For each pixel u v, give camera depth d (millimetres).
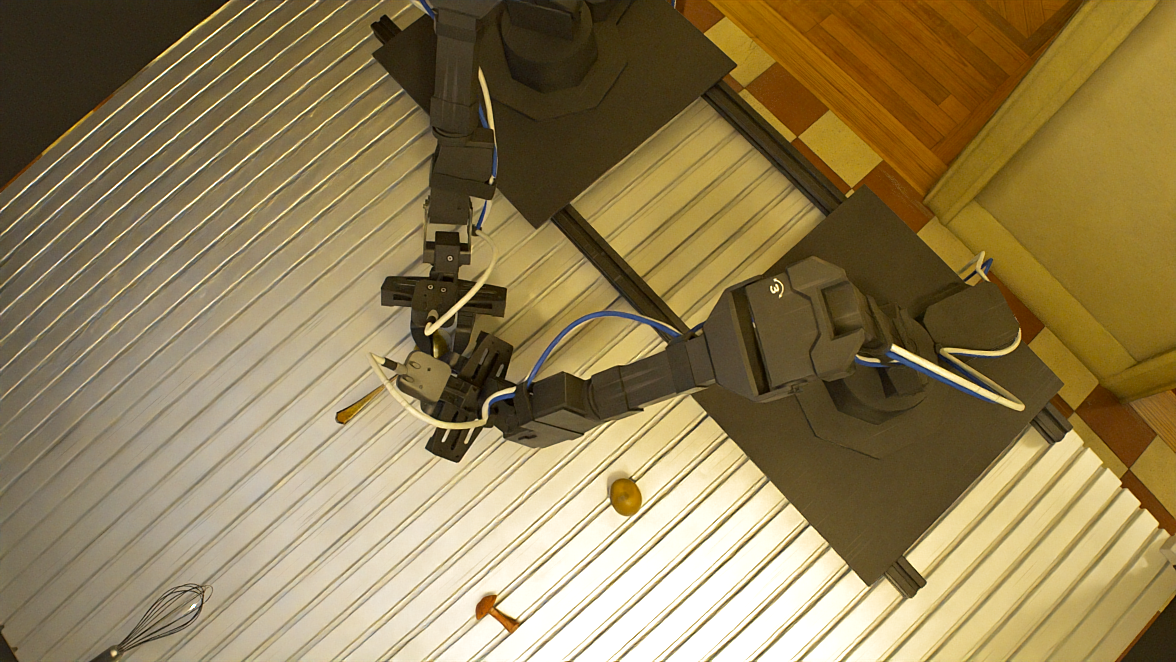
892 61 2210
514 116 1142
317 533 1050
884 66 2207
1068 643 987
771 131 1132
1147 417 1957
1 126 1105
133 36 1166
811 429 1026
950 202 2003
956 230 2062
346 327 1114
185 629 1024
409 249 1138
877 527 996
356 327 1114
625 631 1011
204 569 1042
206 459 1077
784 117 2176
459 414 923
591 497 1051
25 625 1028
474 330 1108
